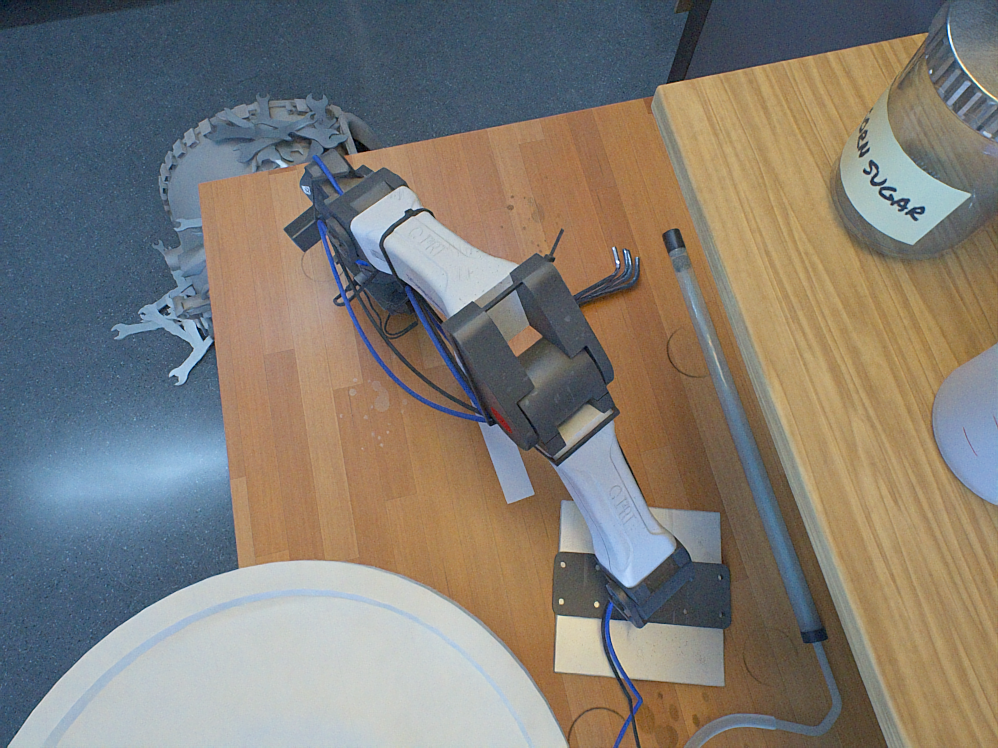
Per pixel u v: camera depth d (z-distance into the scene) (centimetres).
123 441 176.6
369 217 59.7
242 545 81.4
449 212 96.1
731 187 39.6
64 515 170.6
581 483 56.1
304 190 71.5
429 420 86.4
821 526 33.6
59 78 213.0
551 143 99.9
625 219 95.9
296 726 35.8
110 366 183.1
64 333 186.0
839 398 35.6
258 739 35.6
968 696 31.1
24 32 218.5
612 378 53.5
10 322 186.9
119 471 174.2
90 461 174.9
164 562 167.1
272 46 217.6
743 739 75.2
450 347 89.6
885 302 37.3
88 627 162.3
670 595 66.6
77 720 35.8
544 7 223.5
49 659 160.1
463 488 83.7
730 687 76.8
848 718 75.9
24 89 211.5
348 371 88.4
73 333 186.1
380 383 88.0
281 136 140.7
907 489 34.1
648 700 76.3
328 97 211.6
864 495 34.0
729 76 42.1
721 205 39.2
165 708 36.0
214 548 168.2
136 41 217.8
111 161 203.6
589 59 216.9
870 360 36.2
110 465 174.6
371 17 221.7
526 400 50.3
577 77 214.7
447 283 51.2
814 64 42.4
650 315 91.2
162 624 36.6
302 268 93.1
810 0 64.0
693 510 81.8
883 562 33.0
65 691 35.5
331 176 66.9
